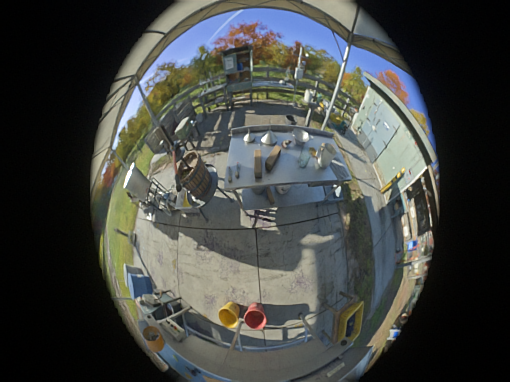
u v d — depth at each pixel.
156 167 2.019
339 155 0.920
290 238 1.391
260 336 0.741
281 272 1.198
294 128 0.995
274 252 1.315
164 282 0.829
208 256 1.237
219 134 2.332
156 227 1.261
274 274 1.188
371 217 1.431
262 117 2.627
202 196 1.061
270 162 0.735
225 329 0.747
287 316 0.901
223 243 1.339
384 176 1.620
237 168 0.799
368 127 1.992
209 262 1.201
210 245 1.308
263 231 1.433
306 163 0.834
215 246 1.310
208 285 1.048
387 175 1.456
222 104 3.264
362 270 0.993
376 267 0.900
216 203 1.583
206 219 1.425
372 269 0.922
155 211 1.414
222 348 0.312
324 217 1.504
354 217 1.464
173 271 0.998
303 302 0.982
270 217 1.515
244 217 1.508
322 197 1.350
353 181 1.815
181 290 0.891
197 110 3.338
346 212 1.521
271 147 0.897
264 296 1.050
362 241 1.237
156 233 1.210
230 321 0.749
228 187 0.731
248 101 3.211
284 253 1.307
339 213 1.507
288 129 1.007
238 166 0.807
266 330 0.798
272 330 0.797
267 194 1.320
